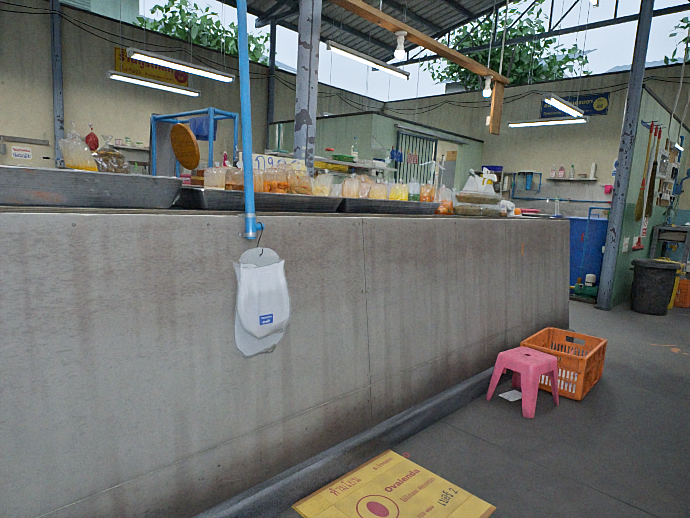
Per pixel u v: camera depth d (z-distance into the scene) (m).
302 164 2.024
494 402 2.287
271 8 7.983
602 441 1.963
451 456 1.777
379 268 1.773
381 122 6.624
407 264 1.906
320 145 7.264
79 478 1.023
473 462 1.744
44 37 5.693
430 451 1.803
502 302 2.575
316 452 1.555
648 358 3.134
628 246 4.838
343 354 1.637
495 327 2.519
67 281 0.995
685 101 6.633
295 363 1.475
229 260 1.287
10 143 5.601
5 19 5.395
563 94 7.787
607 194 7.345
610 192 7.385
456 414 2.133
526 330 2.837
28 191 0.987
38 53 5.672
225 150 7.731
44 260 0.963
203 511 1.251
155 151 3.090
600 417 2.191
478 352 2.386
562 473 1.707
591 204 7.593
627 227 4.684
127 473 1.099
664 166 5.115
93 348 1.037
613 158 7.324
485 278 2.417
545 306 3.055
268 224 1.382
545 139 8.044
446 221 2.120
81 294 1.016
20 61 5.555
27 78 5.629
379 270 1.773
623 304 4.941
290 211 1.519
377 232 1.758
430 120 9.664
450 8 8.725
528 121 7.097
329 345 1.585
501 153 8.623
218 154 7.648
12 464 0.932
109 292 1.058
